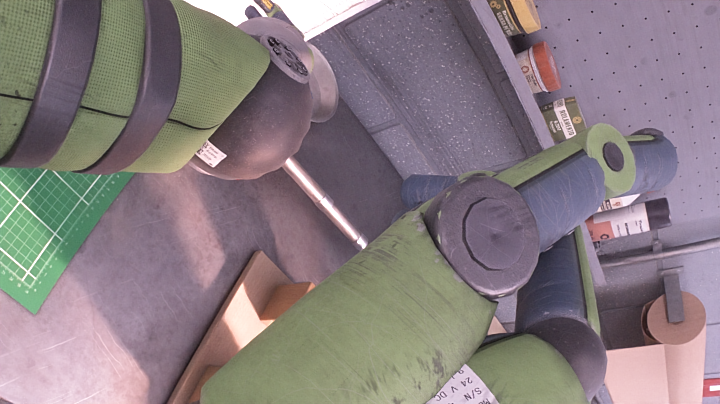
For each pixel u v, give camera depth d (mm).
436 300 60
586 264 89
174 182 514
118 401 391
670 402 1075
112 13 114
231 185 585
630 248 921
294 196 679
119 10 116
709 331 1062
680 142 666
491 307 66
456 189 71
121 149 138
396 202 913
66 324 369
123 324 421
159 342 450
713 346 1111
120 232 443
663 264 924
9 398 304
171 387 446
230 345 508
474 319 62
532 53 578
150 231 474
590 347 64
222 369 59
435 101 799
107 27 112
